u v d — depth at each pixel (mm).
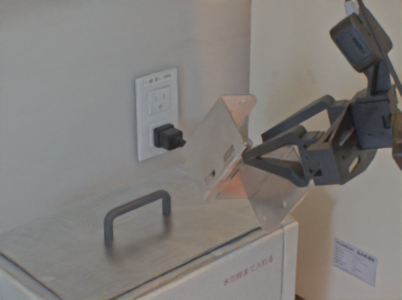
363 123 792
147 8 1146
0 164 1067
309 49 1101
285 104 1161
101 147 1168
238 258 940
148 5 1145
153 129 1200
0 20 1004
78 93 1113
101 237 944
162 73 1183
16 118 1062
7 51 1023
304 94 1130
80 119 1129
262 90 1185
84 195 1175
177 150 1268
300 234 1213
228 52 1275
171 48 1197
